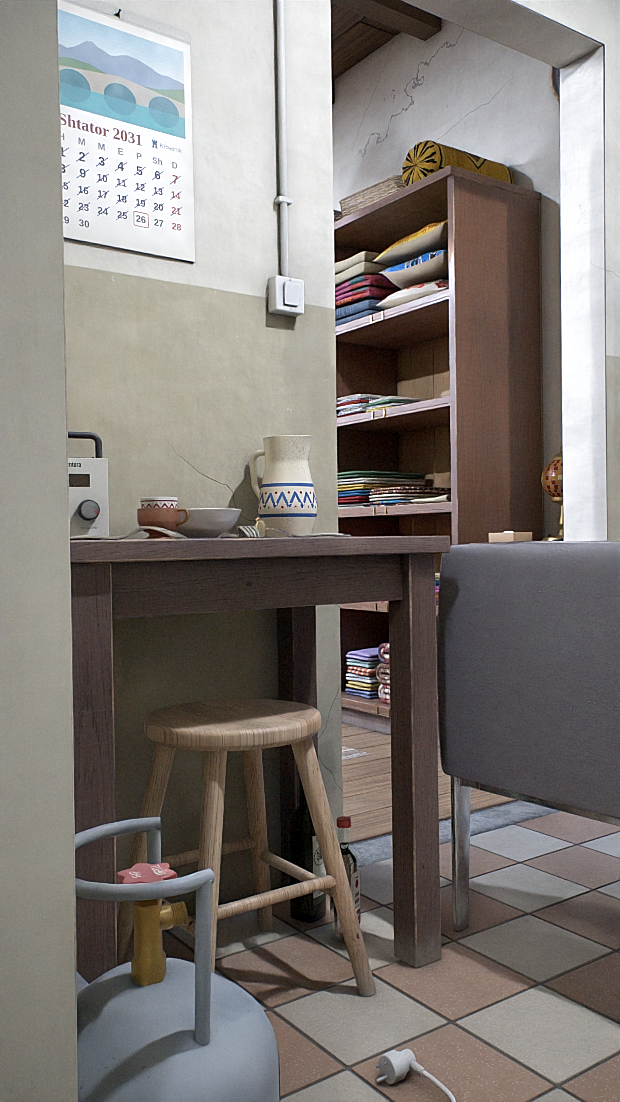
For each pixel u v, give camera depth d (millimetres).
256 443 1895
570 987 1498
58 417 594
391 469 3931
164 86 1770
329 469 2006
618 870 2015
